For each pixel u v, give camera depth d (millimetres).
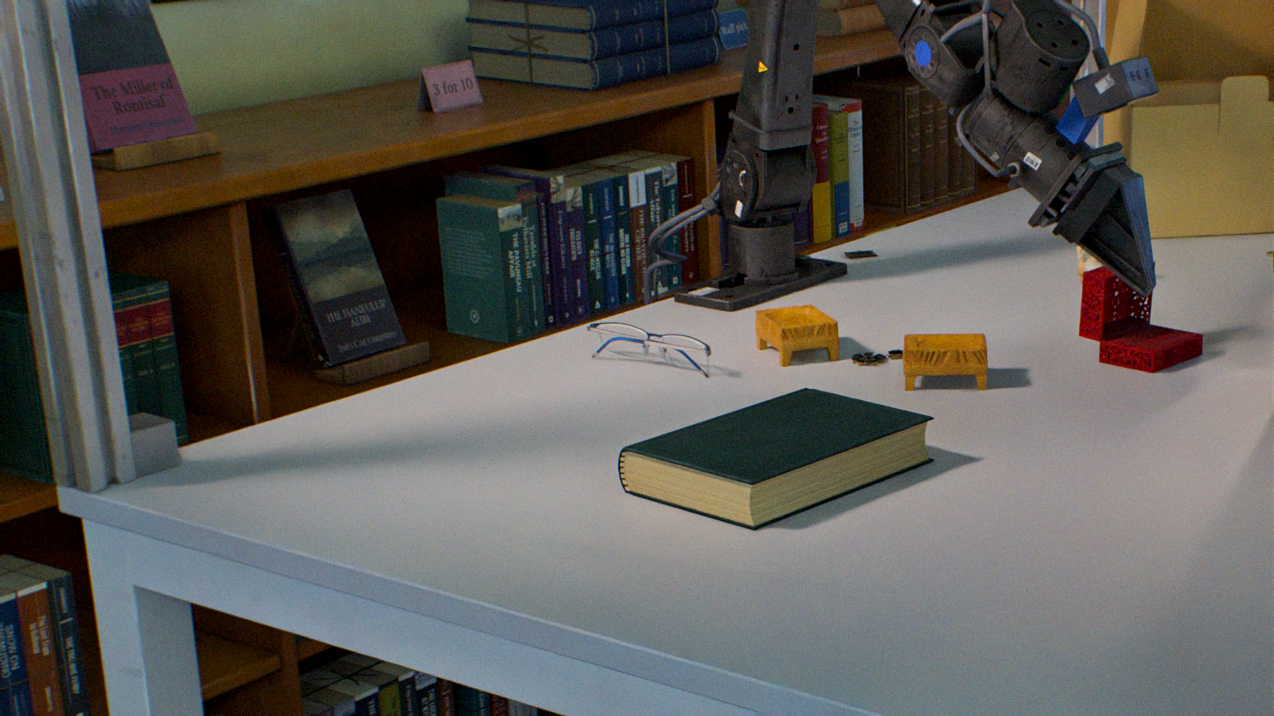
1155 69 2558
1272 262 2388
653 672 1441
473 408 1924
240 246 2674
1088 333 2042
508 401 1943
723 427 1748
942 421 1882
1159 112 2447
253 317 2707
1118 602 1506
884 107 3794
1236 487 1720
